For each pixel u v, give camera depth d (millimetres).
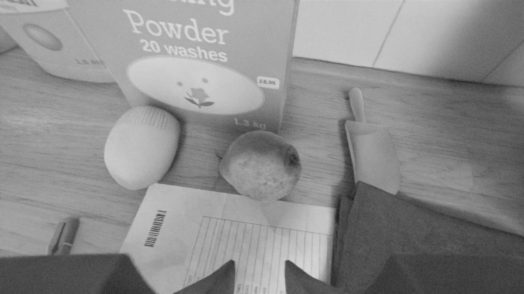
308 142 293
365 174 266
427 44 328
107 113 315
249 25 188
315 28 343
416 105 332
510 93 346
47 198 249
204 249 222
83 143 288
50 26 278
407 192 258
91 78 336
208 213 241
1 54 378
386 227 204
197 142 291
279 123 276
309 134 300
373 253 192
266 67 216
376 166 271
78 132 297
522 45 309
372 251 193
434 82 359
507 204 253
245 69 223
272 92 239
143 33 212
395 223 207
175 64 234
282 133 301
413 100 337
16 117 309
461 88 352
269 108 259
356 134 297
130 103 299
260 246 224
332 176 267
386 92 346
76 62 316
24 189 254
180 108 288
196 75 240
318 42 359
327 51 367
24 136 292
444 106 331
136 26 208
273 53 204
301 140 295
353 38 343
